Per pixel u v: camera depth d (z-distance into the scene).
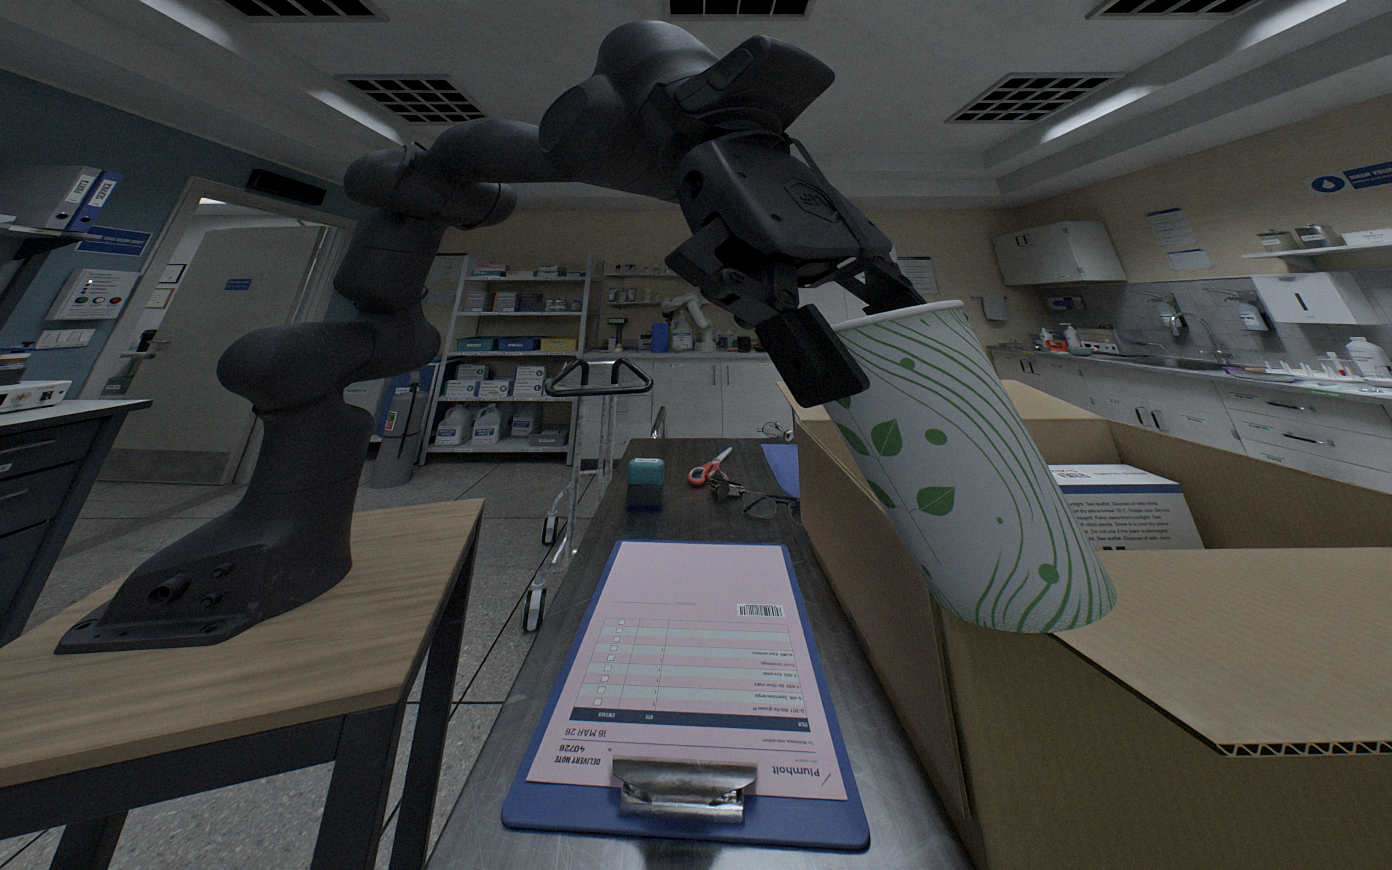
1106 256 2.931
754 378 2.803
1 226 1.385
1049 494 0.128
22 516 1.198
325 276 2.940
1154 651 0.175
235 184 2.351
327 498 0.502
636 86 0.284
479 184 0.609
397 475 2.413
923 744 0.273
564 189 3.475
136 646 0.397
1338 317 1.859
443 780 0.905
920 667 0.278
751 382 2.793
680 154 0.254
